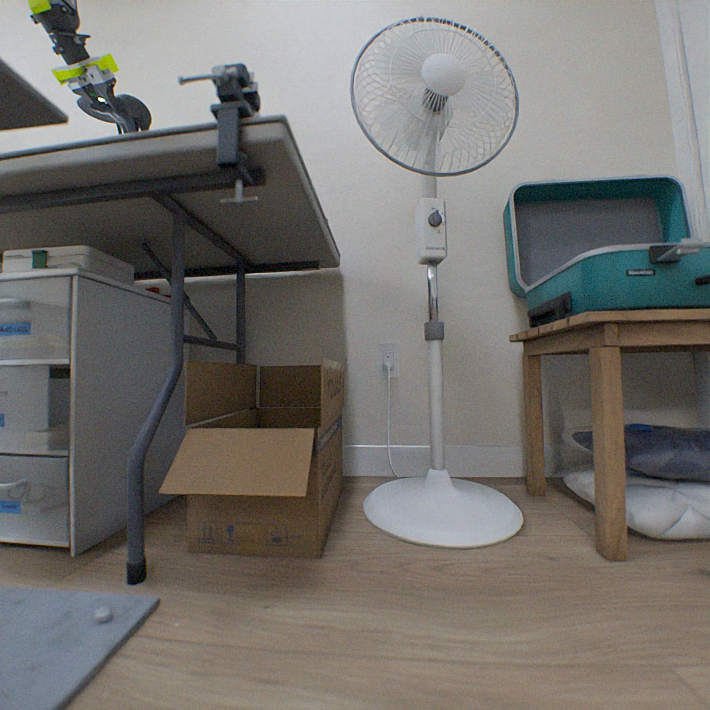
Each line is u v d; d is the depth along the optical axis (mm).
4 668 331
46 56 1268
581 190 972
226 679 342
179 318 639
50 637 378
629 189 961
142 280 1172
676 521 573
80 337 609
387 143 1101
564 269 664
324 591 491
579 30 1051
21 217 669
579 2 1055
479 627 411
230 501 598
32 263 663
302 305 1106
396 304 1074
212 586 504
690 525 572
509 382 1026
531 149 1050
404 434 1052
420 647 383
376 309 1080
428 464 1027
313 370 970
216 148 491
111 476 671
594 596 457
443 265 1063
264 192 615
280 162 527
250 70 1167
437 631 407
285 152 503
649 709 292
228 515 597
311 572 540
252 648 385
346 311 1090
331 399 703
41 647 363
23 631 386
